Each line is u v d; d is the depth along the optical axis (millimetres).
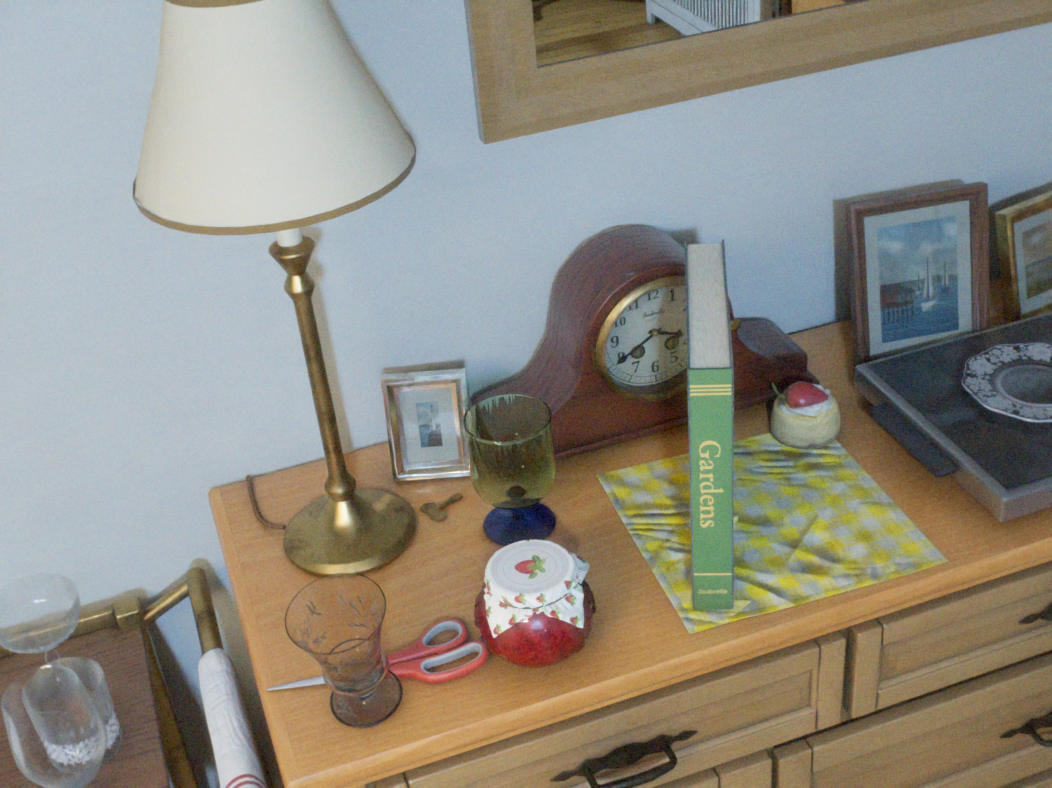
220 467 1596
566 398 1519
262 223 1133
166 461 1567
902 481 1481
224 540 1498
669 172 1594
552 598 1241
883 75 1623
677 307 1523
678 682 1336
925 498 1453
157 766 1390
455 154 1490
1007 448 1433
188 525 1622
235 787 1297
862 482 1484
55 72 1304
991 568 1371
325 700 1281
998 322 1735
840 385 1647
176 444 1560
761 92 1579
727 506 1260
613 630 1326
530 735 1295
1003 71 1679
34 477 1520
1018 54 1673
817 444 1537
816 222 1703
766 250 1700
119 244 1414
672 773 1382
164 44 1140
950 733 1521
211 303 1484
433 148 1477
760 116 1596
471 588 1396
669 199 1613
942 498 1450
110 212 1393
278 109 1120
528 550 1290
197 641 1717
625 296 1464
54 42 1289
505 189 1533
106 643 1553
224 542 1495
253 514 1533
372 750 1224
